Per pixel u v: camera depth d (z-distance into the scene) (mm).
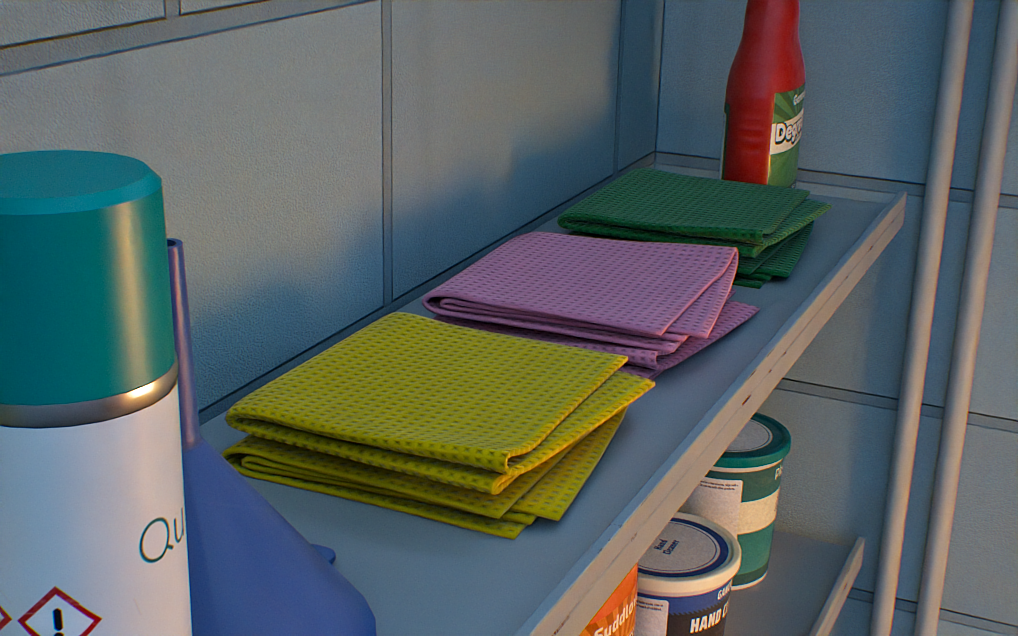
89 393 348
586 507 658
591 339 832
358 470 660
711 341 849
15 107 583
